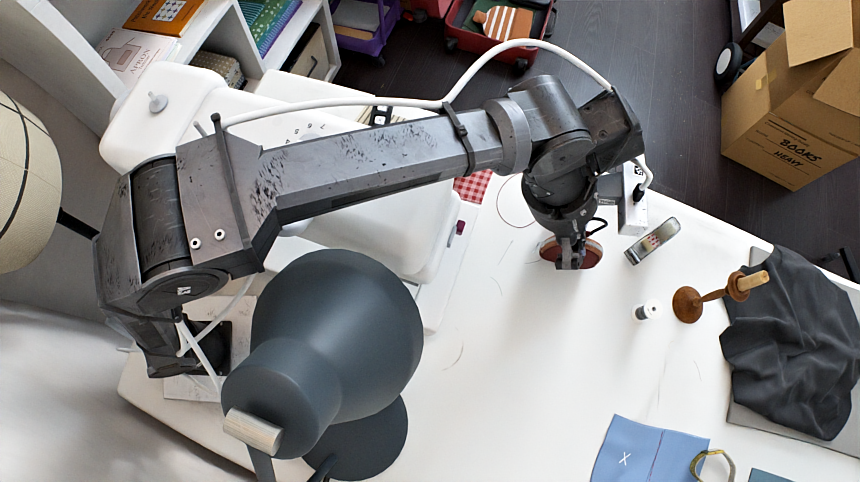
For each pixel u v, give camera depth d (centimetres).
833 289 63.4
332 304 27.9
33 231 47.8
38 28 48.4
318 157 26.6
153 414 57.6
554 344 62.2
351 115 71.9
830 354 58.0
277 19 116.6
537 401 59.9
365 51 153.7
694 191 151.3
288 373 22.2
